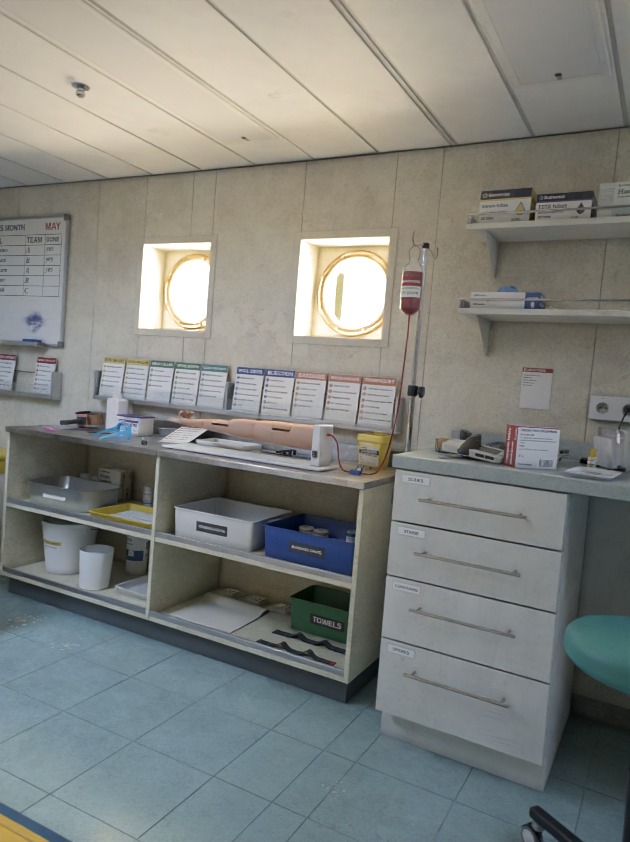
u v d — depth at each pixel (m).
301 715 2.203
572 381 2.362
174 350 3.222
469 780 1.923
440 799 1.824
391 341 2.685
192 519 2.652
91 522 2.823
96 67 2.131
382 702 2.057
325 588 2.796
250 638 2.528
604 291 2.310
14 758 1.860
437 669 1.972
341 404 2.755
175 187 3.205
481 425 2.516
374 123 2.398
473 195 2.521
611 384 2.302
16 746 1.917
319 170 2.832
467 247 2.534
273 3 1.692
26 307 3.694
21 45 2.044
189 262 3.362
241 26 1.814
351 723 2.182
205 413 3.138
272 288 2.952
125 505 3.068
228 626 2.618
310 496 2.850
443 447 2.068
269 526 2.475
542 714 1.832
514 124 2.316
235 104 2.338
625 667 1.282
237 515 2.904
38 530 3.252
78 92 2.284
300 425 2.463
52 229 3.587
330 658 2.406
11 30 1.958
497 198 2.291
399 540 2.023
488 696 1.902
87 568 2.910
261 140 2.647
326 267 3.001
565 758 2.086
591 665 1.333
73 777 1.794
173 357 3.226
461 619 1.935
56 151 3.036
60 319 3.570
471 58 1.887
